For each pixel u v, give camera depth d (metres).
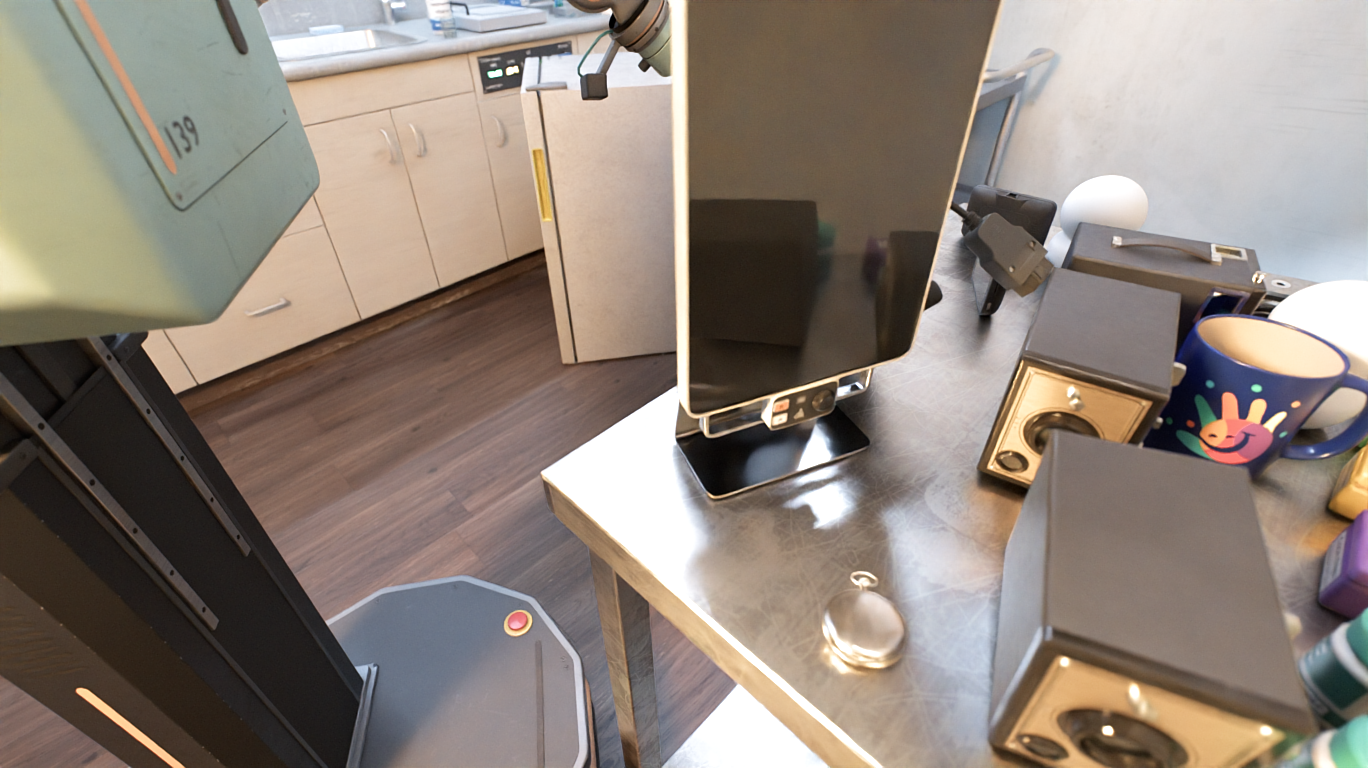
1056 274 0.467
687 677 1.225
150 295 0.323
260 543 0.720
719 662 0.403
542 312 2.348
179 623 0.574
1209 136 1.520
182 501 0.597
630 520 0.449
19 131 0.268
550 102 1.566
